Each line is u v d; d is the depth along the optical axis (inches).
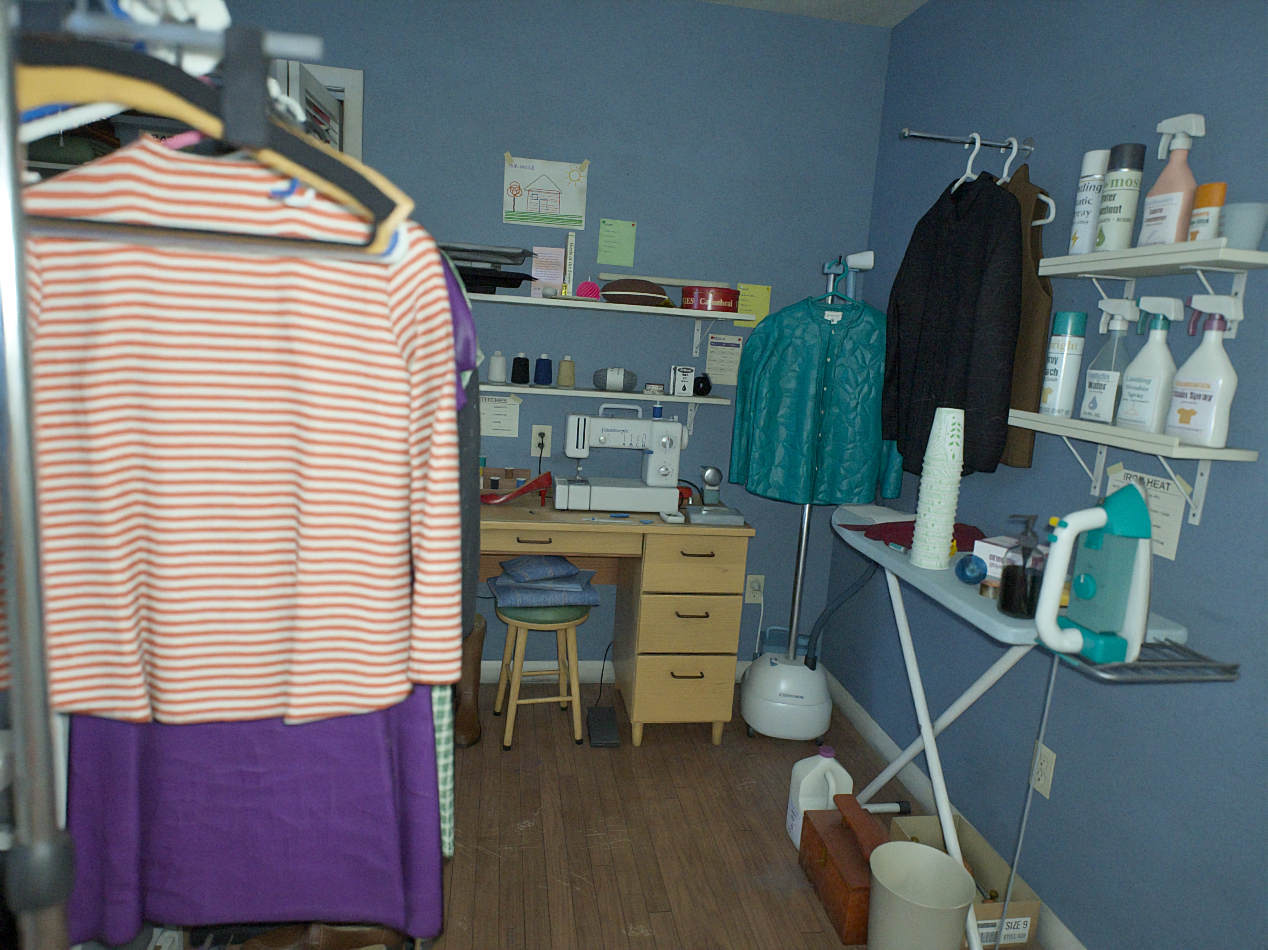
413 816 45.53
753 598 122.28
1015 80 82.89
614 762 98.48
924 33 101.80
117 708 37.09
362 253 28.26
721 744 104.68
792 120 110.80
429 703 44.51
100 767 42.81
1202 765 57.90
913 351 89.09
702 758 100.87
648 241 110.65
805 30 108.96
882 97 112.17
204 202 33.76
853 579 115.36
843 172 113.17
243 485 36.49
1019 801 77.54
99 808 43.24
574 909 73.12
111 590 35.81
